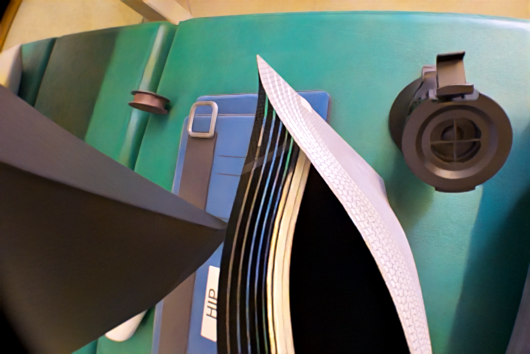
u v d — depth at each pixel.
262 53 0.326
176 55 0.390
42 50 0.632
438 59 0.138
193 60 0.373
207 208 0.283
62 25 1.053
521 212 0.199
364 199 0.062
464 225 0.215
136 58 0.432
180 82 0.377
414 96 0.230
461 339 0.202
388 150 0.249
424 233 0.227
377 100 0.260
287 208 0.068
